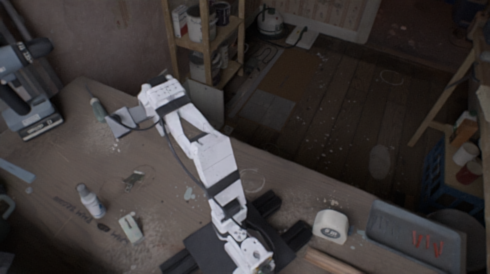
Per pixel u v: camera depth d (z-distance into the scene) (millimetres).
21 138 752
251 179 722
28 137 756
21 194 668
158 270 575
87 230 621
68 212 645
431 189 1511
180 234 625
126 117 499
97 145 771
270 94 2119
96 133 798
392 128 1954
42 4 999
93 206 600
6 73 644
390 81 2286
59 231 616
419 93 2205
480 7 2769
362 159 1777
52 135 787
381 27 2841
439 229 638
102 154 753
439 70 2416
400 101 2136
